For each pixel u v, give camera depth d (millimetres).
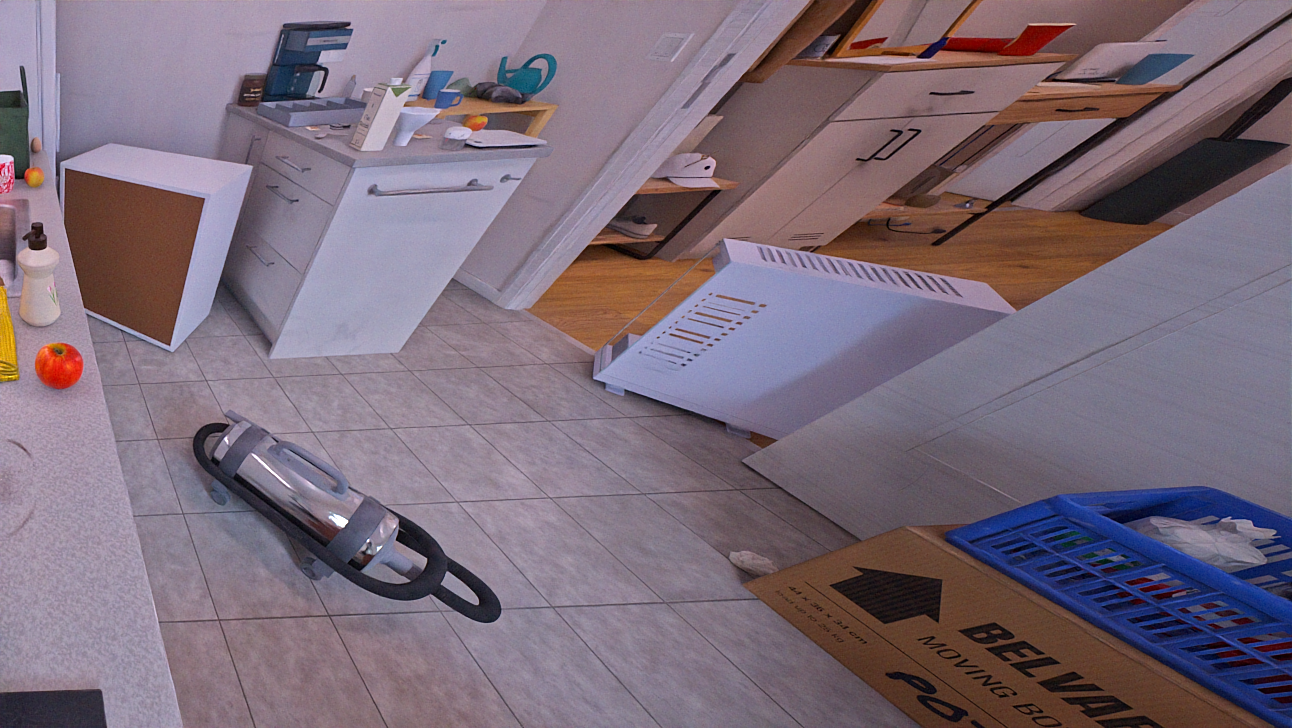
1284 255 766
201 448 1335
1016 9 1917
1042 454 954
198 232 1546
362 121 1353
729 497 1289
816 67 1885
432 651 1028
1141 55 1875
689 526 1228
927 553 871
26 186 1258
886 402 1133
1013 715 801
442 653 1024
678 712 922
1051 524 773
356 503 1070
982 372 1016
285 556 1220
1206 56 2202
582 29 1751
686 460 1394
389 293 1665
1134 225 2399
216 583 1172
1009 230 2425
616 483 1343
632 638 1029
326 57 1974
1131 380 875
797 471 1269
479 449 1466
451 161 1316
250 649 1050
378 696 968
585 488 1335
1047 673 772
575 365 1759
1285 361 765
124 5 1844
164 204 1596
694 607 1072
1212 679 670
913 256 2266
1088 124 2452
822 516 1231
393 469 1422
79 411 546
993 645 815
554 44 1844
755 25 1347
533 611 1083
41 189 1230
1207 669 675
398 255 1554
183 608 1128
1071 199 2520
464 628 1062
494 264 2125
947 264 2192
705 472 1357
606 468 1386
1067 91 1847
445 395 1666
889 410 1129
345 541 1044
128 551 403
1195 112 2243
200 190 1479
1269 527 728
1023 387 971
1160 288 852
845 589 962
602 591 1110
